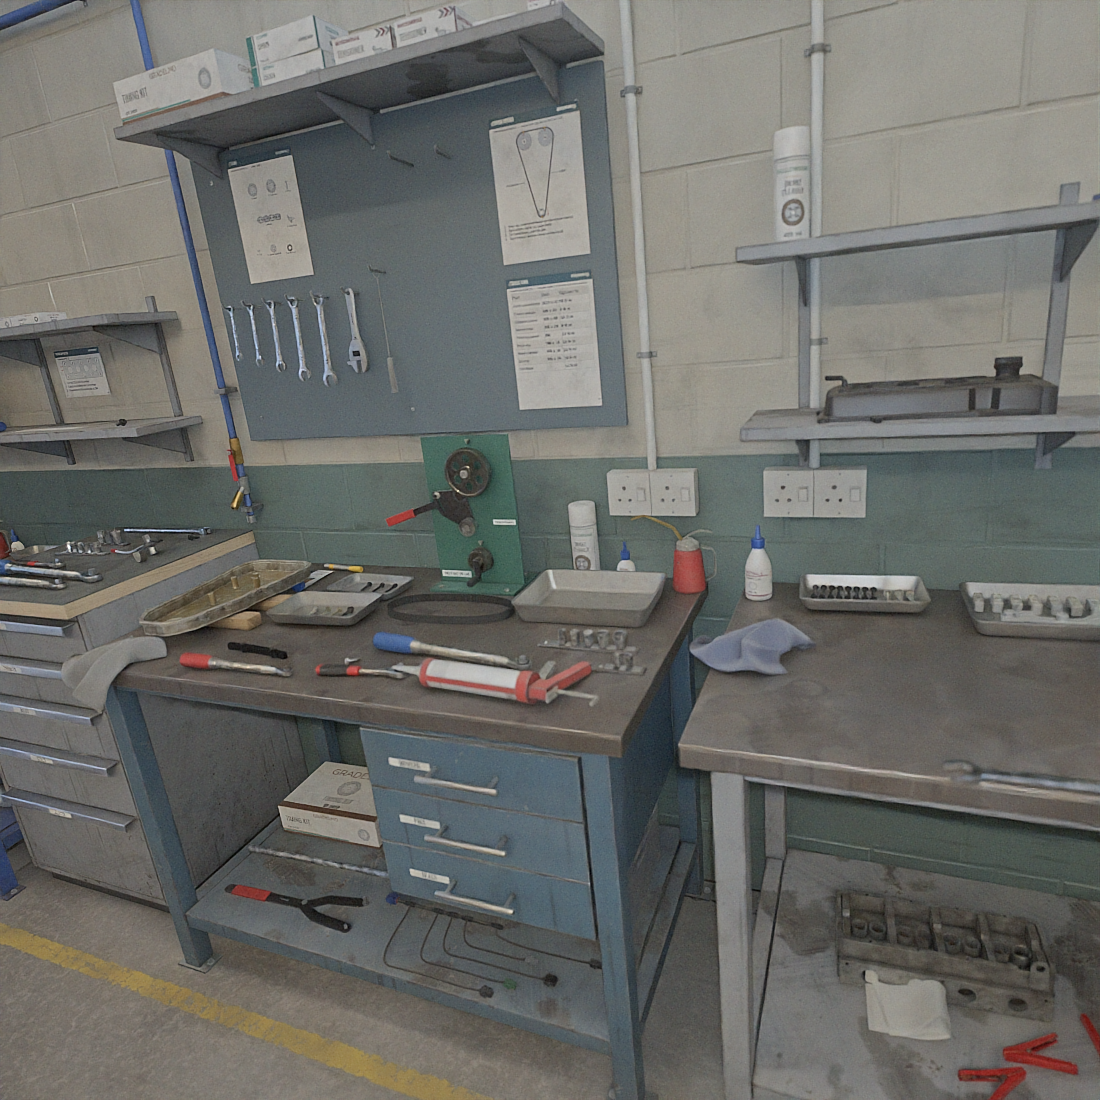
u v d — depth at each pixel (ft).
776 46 4.572
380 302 5.906
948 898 5.538
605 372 5.518
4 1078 5.528
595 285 5.345
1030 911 5.352
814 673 4.208
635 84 4.935
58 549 7.515
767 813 6.023
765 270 4.989
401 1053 5.412
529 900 4.573
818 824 6.139
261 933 5.874
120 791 6.471
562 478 6.039
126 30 6.277
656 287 5.292
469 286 5.713
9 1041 5.832
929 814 5.746
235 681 4.863
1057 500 4.762
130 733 5.661
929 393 4.232
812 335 4.939
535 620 5.293
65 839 7.095
